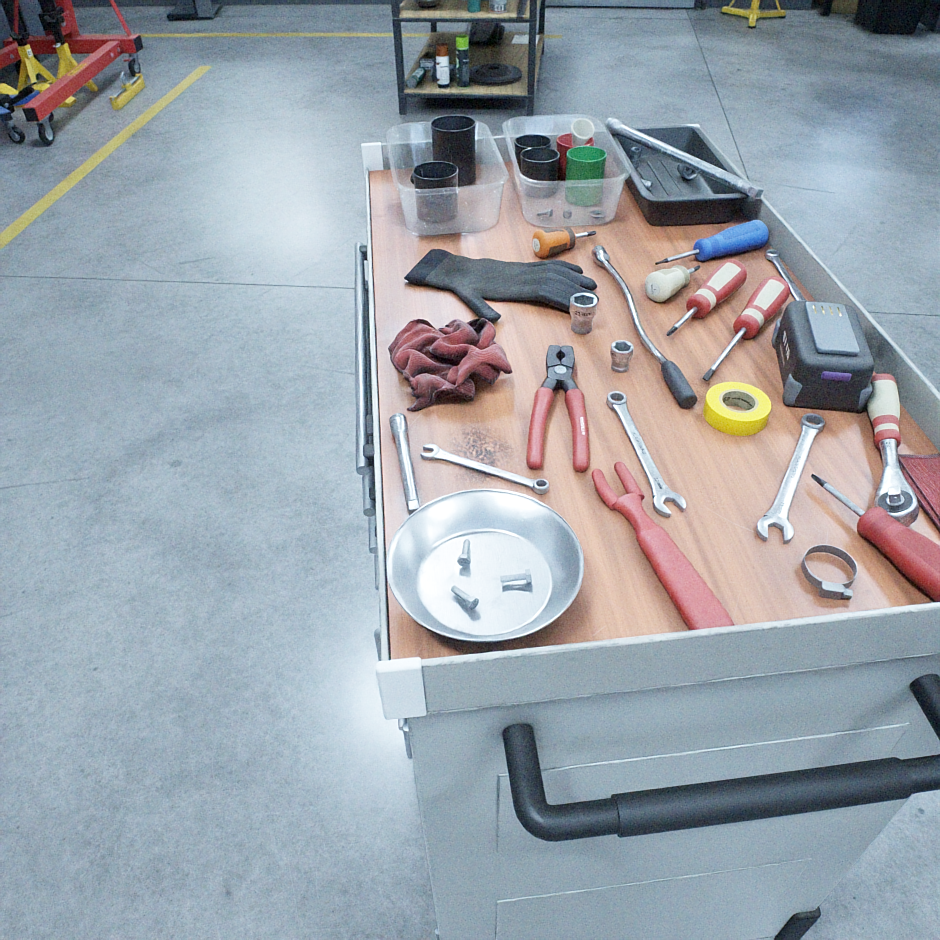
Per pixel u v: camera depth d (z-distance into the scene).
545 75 4.495
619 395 0.796
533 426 0.750
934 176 3.396
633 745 0.656
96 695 1.603
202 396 2.334
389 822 1.404
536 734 0.625
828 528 0.667
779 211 3.159
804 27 5.194
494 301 0.945
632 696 0.601
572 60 4.701
